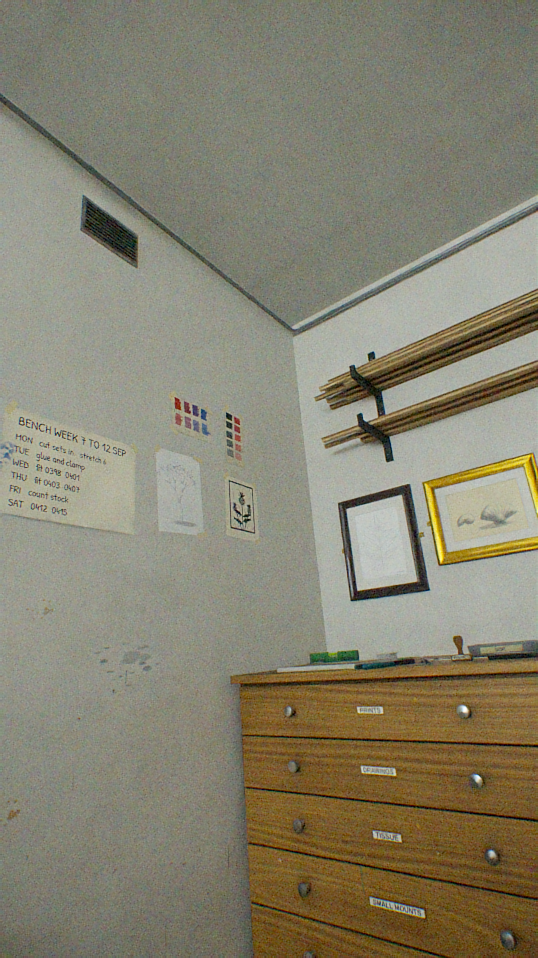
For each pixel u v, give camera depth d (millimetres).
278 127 1719
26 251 1460
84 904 1107
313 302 2606
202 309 2120
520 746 1113
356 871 1267
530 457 1838
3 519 1193
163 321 1886
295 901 1346
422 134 1785
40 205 1550
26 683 1134
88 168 1718
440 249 2305
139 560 1488
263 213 2051
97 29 1412
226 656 1675
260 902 1408
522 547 1784
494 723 1154
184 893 1312
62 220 1608
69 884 1093
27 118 1548
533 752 1095
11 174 1492
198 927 1318
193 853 1366
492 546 1848
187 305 2039
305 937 1307
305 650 2054
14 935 987
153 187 1898
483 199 2074
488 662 1182
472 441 2004
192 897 1328
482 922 1081
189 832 1374
